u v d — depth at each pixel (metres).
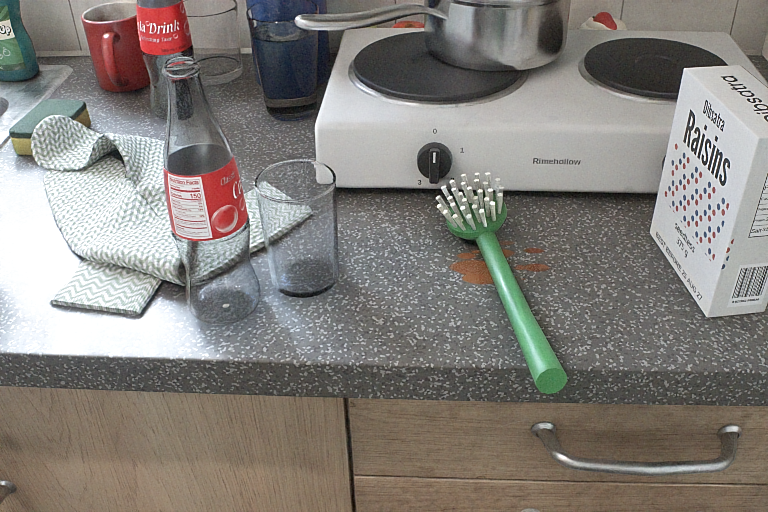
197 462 0.725
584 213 0.733
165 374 0.600
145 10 0.836
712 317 0.609
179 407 0.681
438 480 0.719
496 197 0.694
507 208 0.744
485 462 0.699
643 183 0.734
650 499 0.718
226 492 0.750
